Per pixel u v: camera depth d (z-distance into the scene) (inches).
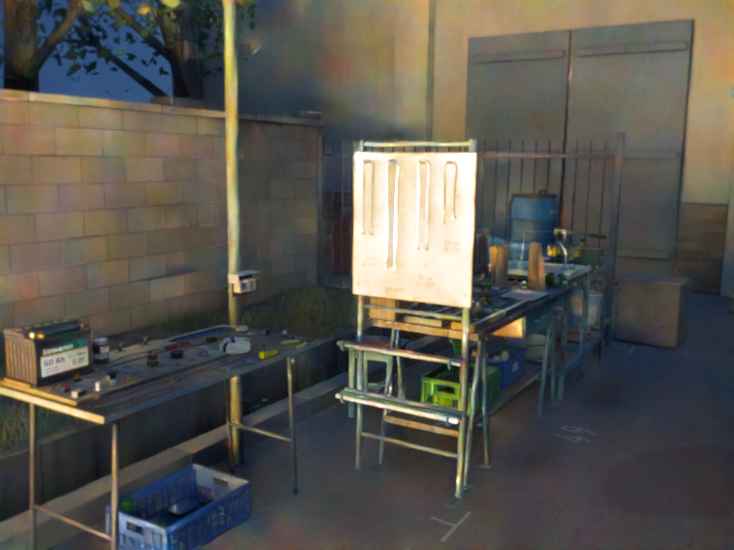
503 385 162.32
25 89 255.06
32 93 191.27
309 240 307.91
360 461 143.27
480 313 142.67
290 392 128.66
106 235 217.46
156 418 163.51
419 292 130.39
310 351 213.92
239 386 142.85
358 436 142.42
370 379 197.29
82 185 208.57
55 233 202.50
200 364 111.75
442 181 125.11
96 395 95.36
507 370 163.36
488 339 196.76
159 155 232.26
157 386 101.25
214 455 145.35
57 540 115.06
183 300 247.54
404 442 137.37
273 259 287.96
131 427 157.44
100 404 93.51
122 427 155.28
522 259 239.92
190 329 228.33
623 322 250.66
